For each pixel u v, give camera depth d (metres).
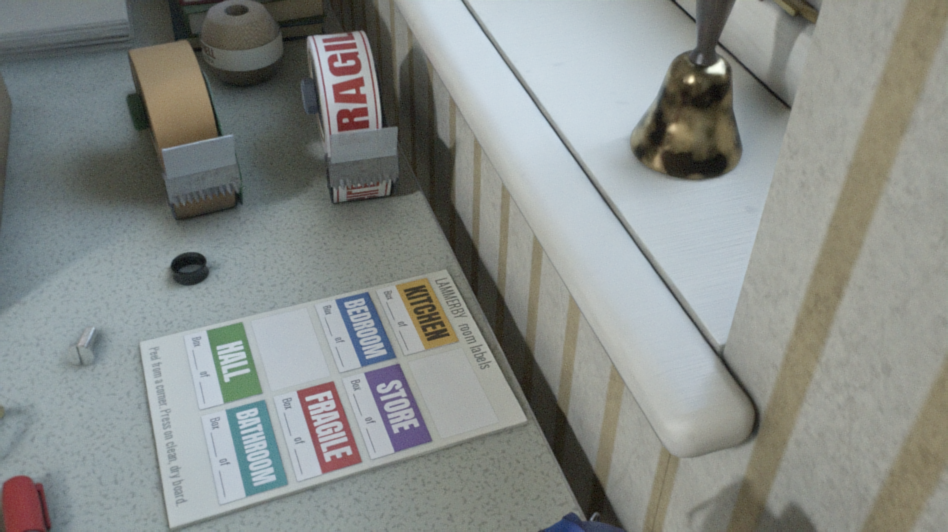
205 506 0.587
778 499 0.426
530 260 0.689
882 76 0.309
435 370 0.675
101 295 0.730
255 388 0.658
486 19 0.678
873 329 0.339
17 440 0.627
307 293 0.738
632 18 0.684
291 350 0.687
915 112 0.299
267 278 0.750
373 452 0.620
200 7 0.987
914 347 0.321
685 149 0.532
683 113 0.526
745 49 0.626
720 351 0.445
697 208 0.520
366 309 0.719
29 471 0.609
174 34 1.001
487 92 0.605
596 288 0.472
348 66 0.777
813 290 0.368
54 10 1.010
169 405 0.646
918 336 0.318
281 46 0.962
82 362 0.679
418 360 0.682
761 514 0.443
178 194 0.746
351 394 0.656
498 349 0.698
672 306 0.462
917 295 0.314
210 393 0.654
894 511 0.349
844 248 0.345
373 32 1.053
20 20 0.991
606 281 0.474
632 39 0.661
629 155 0.556
